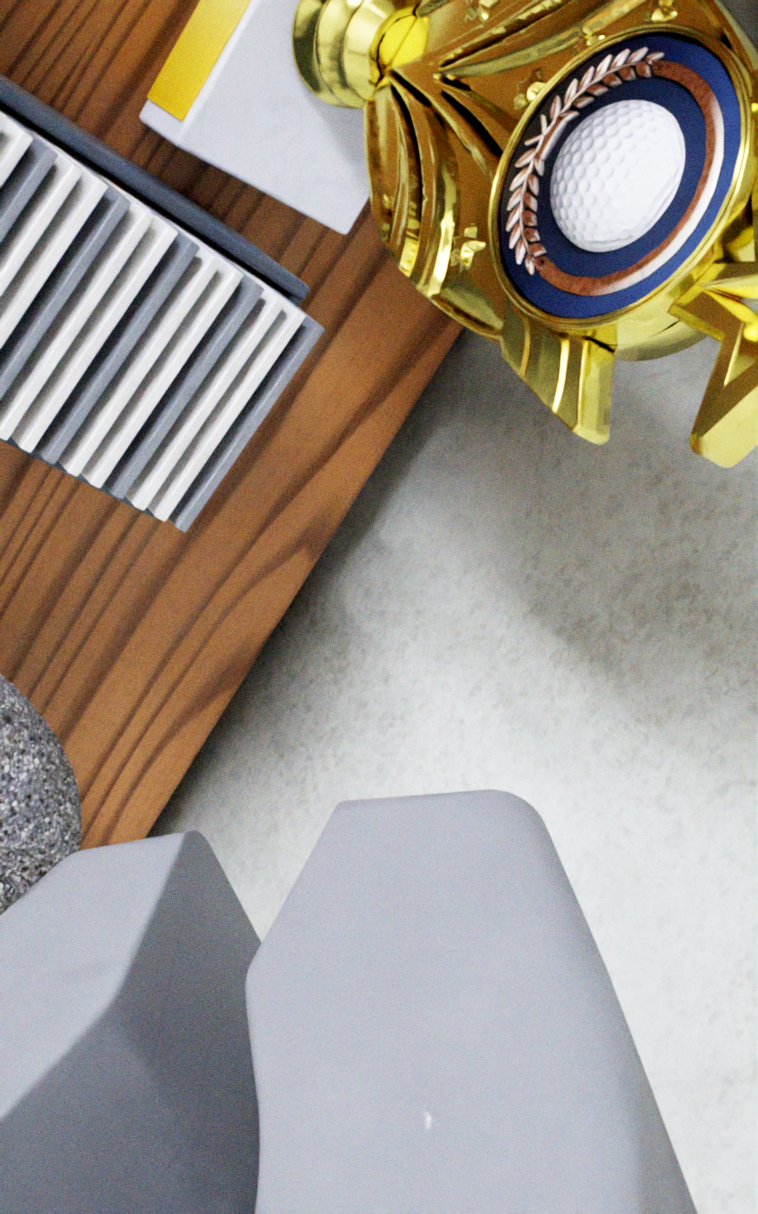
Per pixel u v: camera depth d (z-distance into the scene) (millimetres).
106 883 161
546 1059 123
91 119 392
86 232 347
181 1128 152
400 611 488
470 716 462
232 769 514
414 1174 117
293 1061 130
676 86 315
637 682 430
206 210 418
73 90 386
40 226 337
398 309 460
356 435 473
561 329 319
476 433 487
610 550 446
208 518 461
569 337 322
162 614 468
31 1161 137
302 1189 119
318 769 492
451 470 489
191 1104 154
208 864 169
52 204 336
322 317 449
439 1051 127
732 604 418
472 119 356
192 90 382
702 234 303
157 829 529
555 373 321
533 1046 125
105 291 351
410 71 368
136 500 380
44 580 444
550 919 139
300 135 397
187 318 369
